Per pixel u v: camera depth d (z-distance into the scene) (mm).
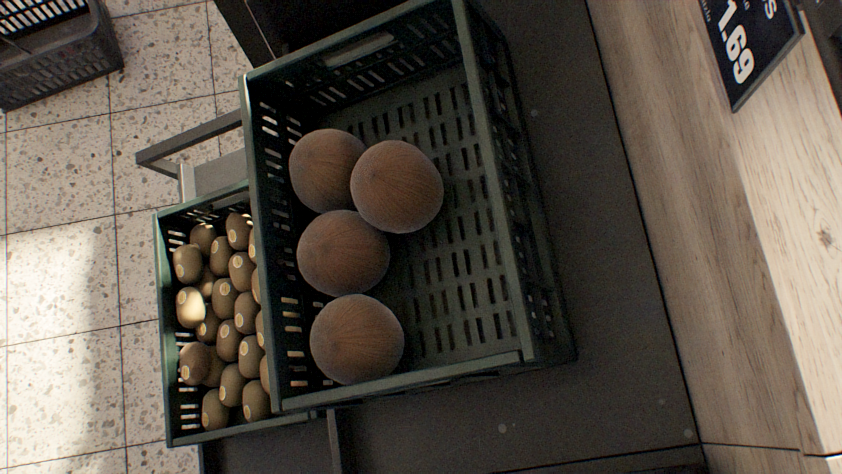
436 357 849
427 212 822
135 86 2028
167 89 2020
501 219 685
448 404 845
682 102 617
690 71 558
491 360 664
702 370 685
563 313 779
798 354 470
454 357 839
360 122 969
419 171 803
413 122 936
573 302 801
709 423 691
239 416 1241
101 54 1933
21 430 1787
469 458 821
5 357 1840
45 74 2050
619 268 785
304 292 859
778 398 531
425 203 812
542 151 850
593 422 768
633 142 777
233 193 1207
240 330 1225
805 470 482
